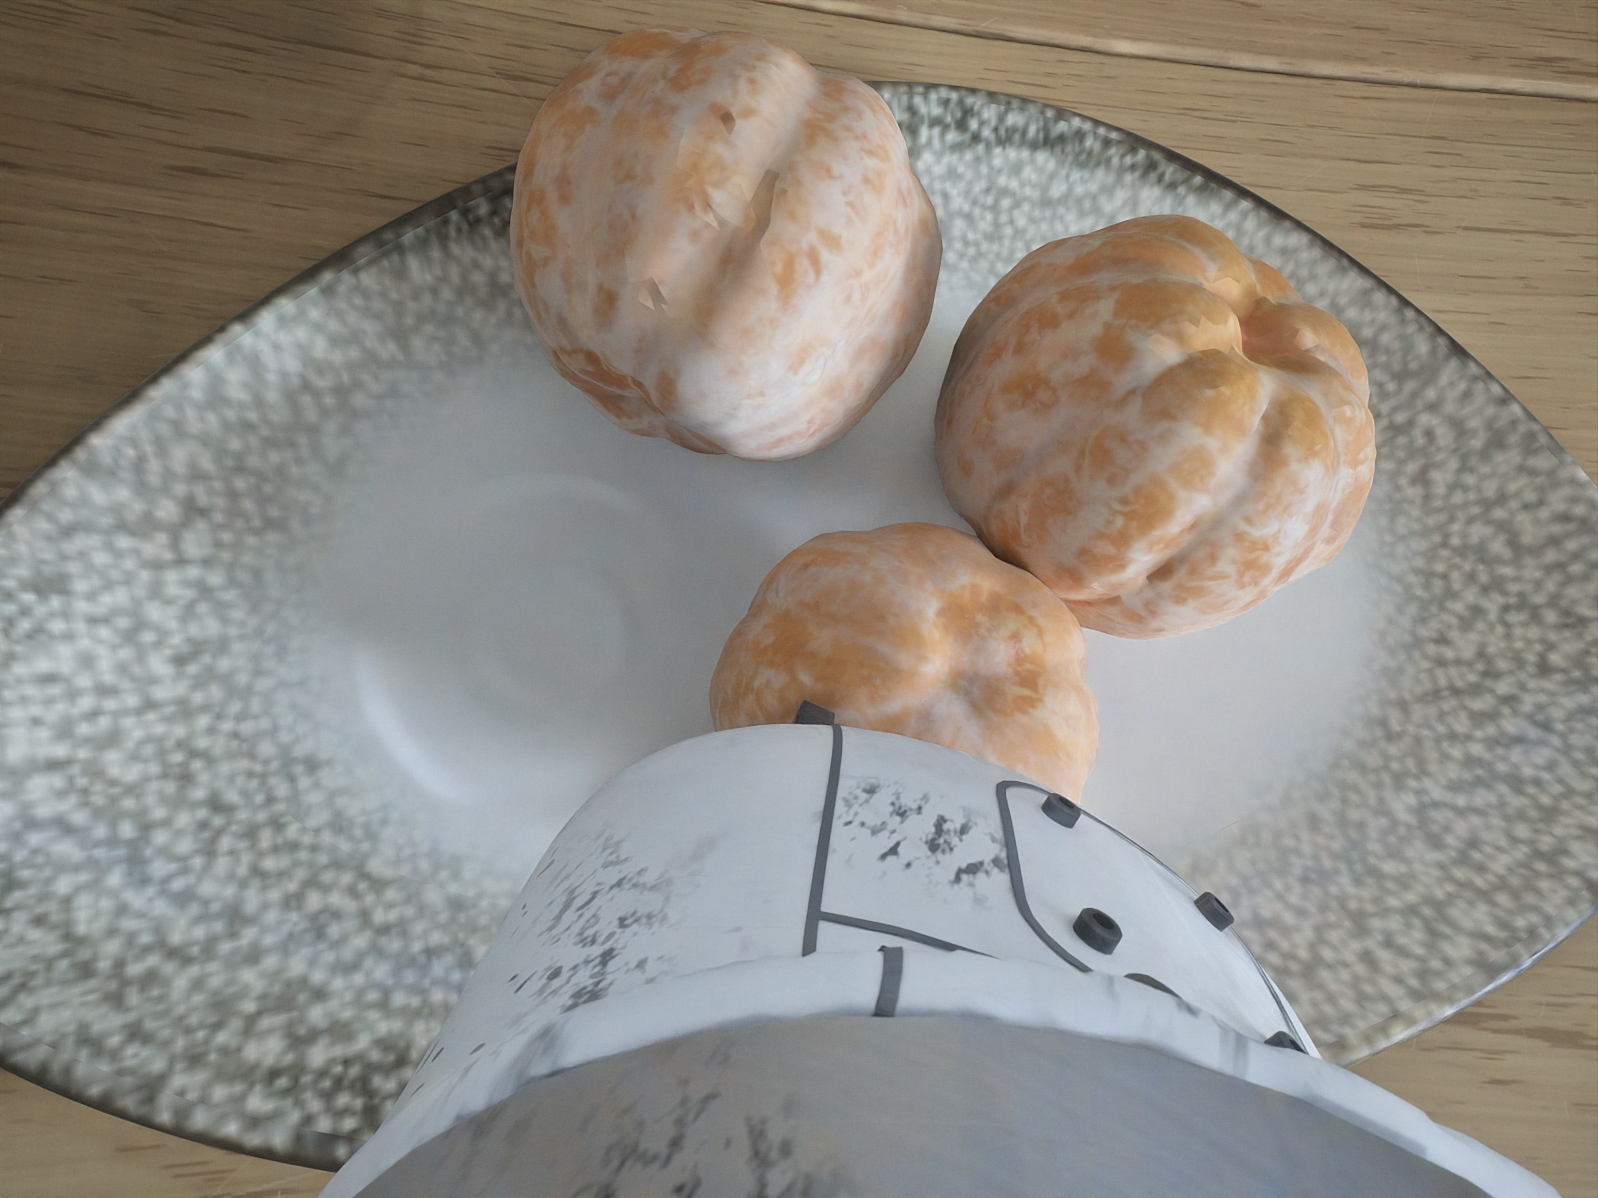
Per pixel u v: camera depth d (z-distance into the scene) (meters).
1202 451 0.145
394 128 0.215
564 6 0.233
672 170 0.139
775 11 0.244
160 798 0.160
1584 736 0.201
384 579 0.178
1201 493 0.147
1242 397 0.146
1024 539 0.160
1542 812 0.194
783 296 0.140
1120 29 0.262
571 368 0.161
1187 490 0.147
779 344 0.143
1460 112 0.272
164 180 0.202
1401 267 0.253
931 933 0.067
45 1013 0.140
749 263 0.139
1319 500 0.151
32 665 0.158
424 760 0.170
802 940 0.065
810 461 0.199
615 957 0.065
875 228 0.144
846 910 0.068
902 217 0.149
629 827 0.082
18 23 0.207
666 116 0.140
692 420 0.155
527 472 0.188
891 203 0.146
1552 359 0.251
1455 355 0.218
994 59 0.251
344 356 0.182
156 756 0.162
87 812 0.156
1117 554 0.154
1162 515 0.148
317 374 0.180
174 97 0.208
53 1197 0.151
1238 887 0.186
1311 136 0.261
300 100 0.213
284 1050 0.146
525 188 0.150
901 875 0.073
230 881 0.158
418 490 0.183
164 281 0.196
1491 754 0.201
